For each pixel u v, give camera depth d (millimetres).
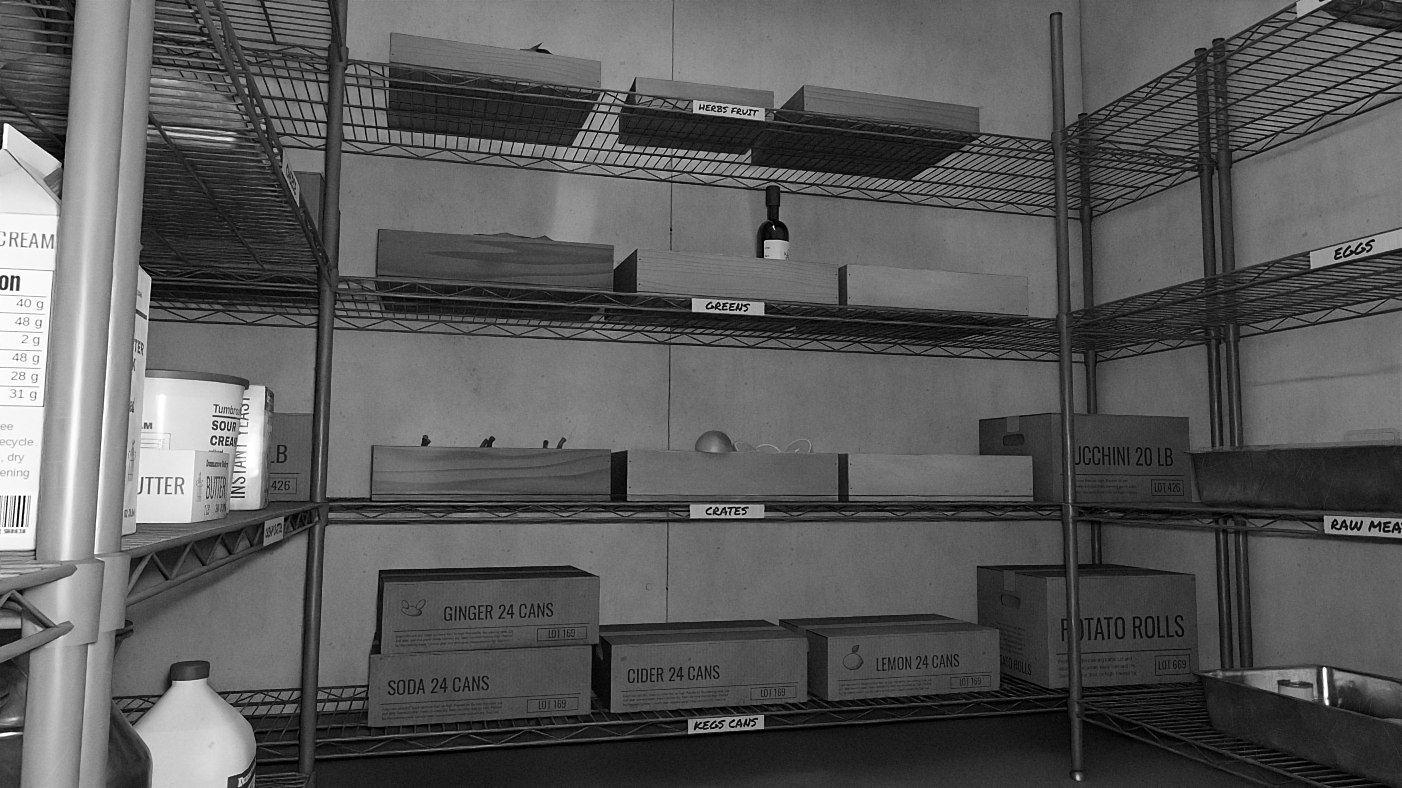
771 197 2250
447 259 1853
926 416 2579
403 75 1823
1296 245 2100
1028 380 2673
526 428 2293
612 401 2355
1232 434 2199
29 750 463
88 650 511
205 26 788
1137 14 2601
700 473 1966
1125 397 2596
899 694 2041
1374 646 1899
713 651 1943
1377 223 1922
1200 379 2347
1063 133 2131
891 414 2552
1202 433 2336
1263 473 1675
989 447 2407
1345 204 1991
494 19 2361
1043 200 2739
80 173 489
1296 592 2071
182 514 868
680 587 2359
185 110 1131
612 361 2364
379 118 2266
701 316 2174
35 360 542
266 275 1685
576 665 1870
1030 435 2256
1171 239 2454
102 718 515
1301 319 2056
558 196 2364
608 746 2234
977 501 2128
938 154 2295
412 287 1868
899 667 2046
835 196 2534
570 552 2295
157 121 998
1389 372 1888
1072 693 2026
